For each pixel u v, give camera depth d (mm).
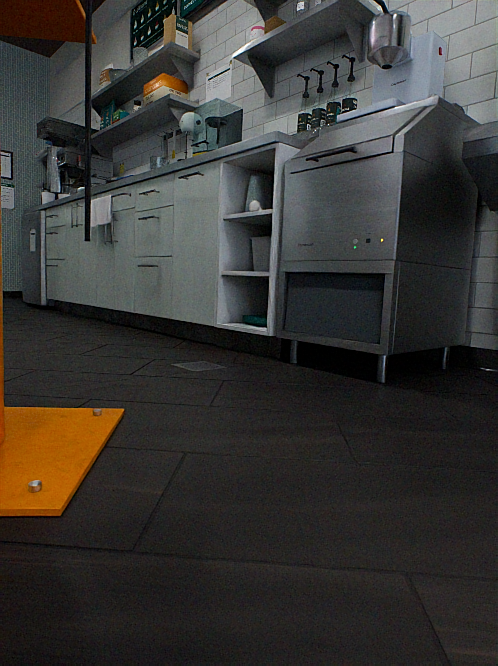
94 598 430
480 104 1770
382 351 1426
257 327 1956
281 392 1286
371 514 615
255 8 2697
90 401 1106
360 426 1002
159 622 404
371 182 1432
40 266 3785
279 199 1755
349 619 418
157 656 367
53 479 647
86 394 1170
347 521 593
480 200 1784
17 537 524
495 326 1760
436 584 473
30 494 600
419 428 1007
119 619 405
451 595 457
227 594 444
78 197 3179
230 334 2096
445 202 1562
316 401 1203
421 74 1741
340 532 566
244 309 2162
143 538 536
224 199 2010
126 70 3629
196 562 492
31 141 5320
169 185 2312
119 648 374
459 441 931
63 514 579
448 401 1267
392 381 1509
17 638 379
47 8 763
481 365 1802
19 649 368
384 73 1859
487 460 832
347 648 384
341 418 1057
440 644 394
